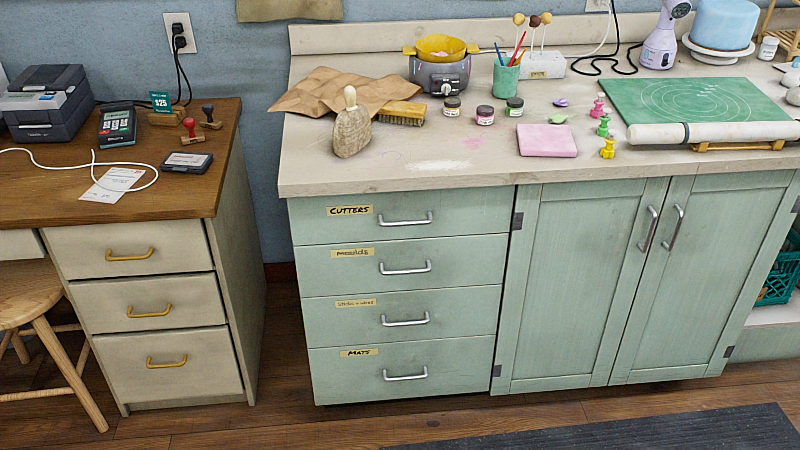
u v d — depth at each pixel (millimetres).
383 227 1390
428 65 1546
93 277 1505
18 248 1431
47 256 1751
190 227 1446
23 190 1460
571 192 1379
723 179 1401
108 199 1428
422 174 1297
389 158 1347
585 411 1878
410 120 1457
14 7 1662
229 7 1720
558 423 1844
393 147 1385
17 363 2020
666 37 1678
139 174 1512
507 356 1695
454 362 1695
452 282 1514
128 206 1410
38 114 1579
